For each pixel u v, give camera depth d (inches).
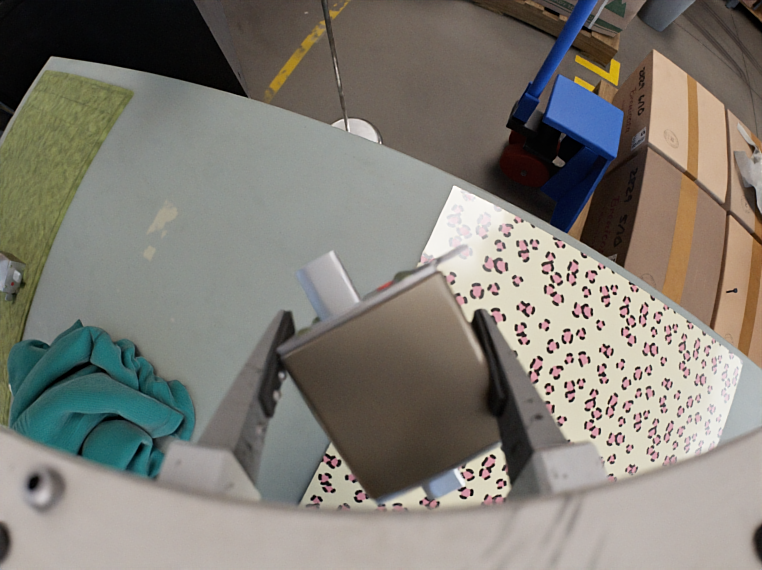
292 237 12.81
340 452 3.28
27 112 14.42
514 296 12.28
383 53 48.79
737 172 27.89
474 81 47.77
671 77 29.63
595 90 43.94
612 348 11.91
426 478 3.32
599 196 37.52
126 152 13.61
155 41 28.71
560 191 40.90
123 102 13.87
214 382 12.22
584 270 12.32
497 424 3.15
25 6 14.81
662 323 11.94
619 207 31.28
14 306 12.71
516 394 2.79
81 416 8.79
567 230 36.36
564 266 12.36
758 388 11.26
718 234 27.01
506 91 47.46
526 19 48.01
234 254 12.80
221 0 52.21
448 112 47.10
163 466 2.07
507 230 12.59
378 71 48.32
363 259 12.64
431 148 46.40
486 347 3.44
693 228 27.18
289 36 49.90
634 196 28.79
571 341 12.01
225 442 2.40
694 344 11.75
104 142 13.78
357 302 3.71
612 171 36.48
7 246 13.18
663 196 27.67
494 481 11.44
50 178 13.53
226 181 13.19
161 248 12.93
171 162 13.41
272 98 48.21
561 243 12.48
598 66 48.16
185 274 12.76
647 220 27.40
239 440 2.48
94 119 13.85
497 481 11.44
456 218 12.69
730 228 27.04
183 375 12.27
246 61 49.47
